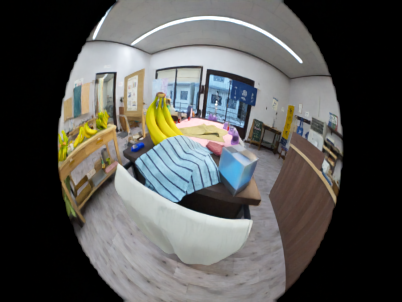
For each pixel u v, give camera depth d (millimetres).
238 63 2500
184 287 288
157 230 221
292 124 2069
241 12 674
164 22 1194
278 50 1126
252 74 2497
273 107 2641
